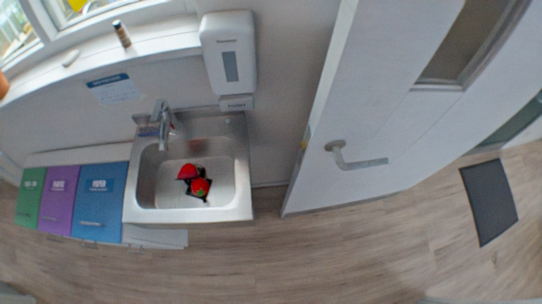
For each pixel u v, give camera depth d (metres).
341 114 0.373
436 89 0.346
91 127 0.668
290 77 0.612
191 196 0.701
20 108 0.456
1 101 0.347
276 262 1.242
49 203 0.612
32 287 0.834
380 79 0.299
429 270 1.183
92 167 0.712
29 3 0.247
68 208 0.618
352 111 0.369
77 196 0.647
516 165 1.620
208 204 0.692
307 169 0.598
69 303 0.893
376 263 1.235
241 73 0.455
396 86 0.318
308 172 0.622
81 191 0.659
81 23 0.418
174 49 0.403
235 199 0.586
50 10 0.341
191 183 0.722
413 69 0.283
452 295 1.059
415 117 0.421
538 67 0.262
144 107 0.635
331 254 1.271
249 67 0.443
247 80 0.477
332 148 0.477
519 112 0.959
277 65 0.566
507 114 0.494
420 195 1.467
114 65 0.396
